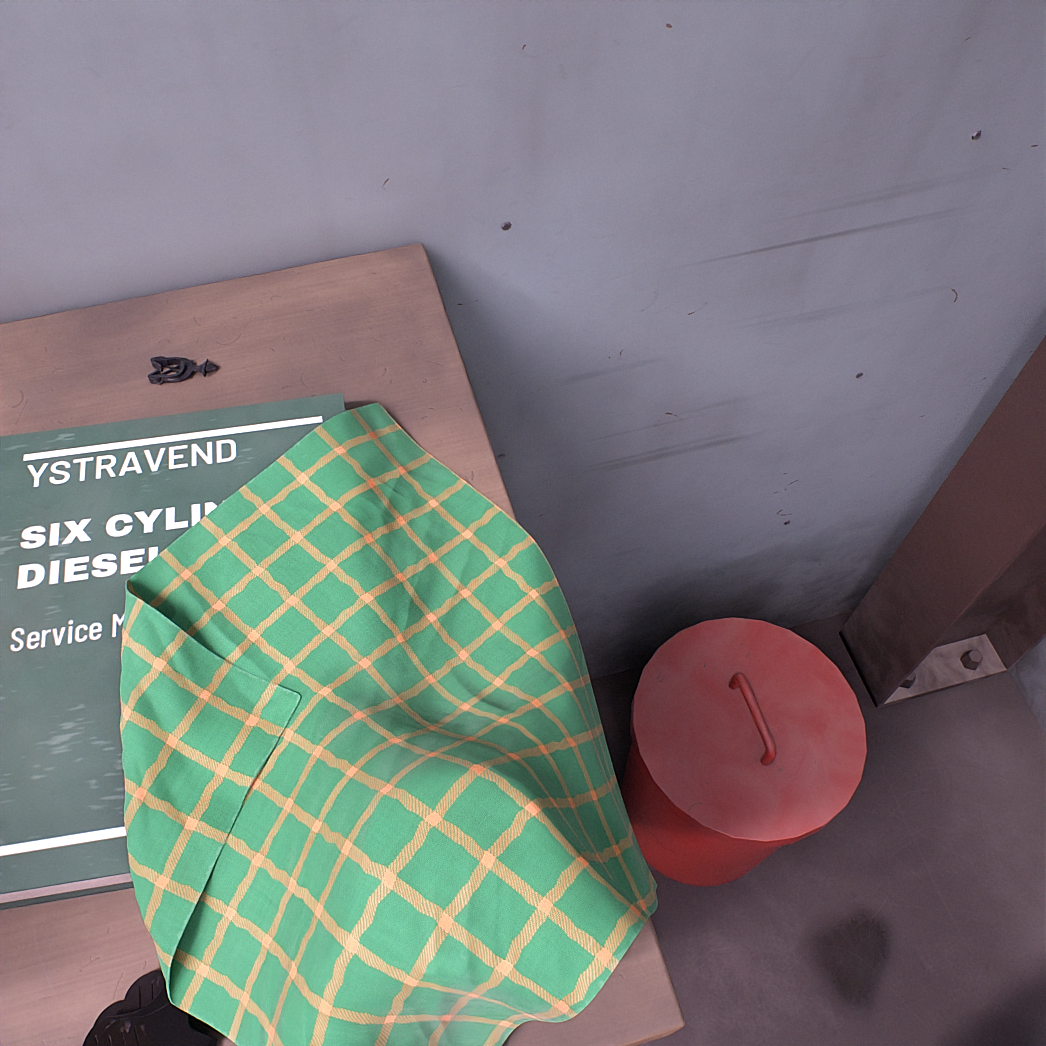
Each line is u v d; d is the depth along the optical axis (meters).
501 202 0.752
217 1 0.573
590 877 0.425
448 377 0.688
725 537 1.335
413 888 0.416
